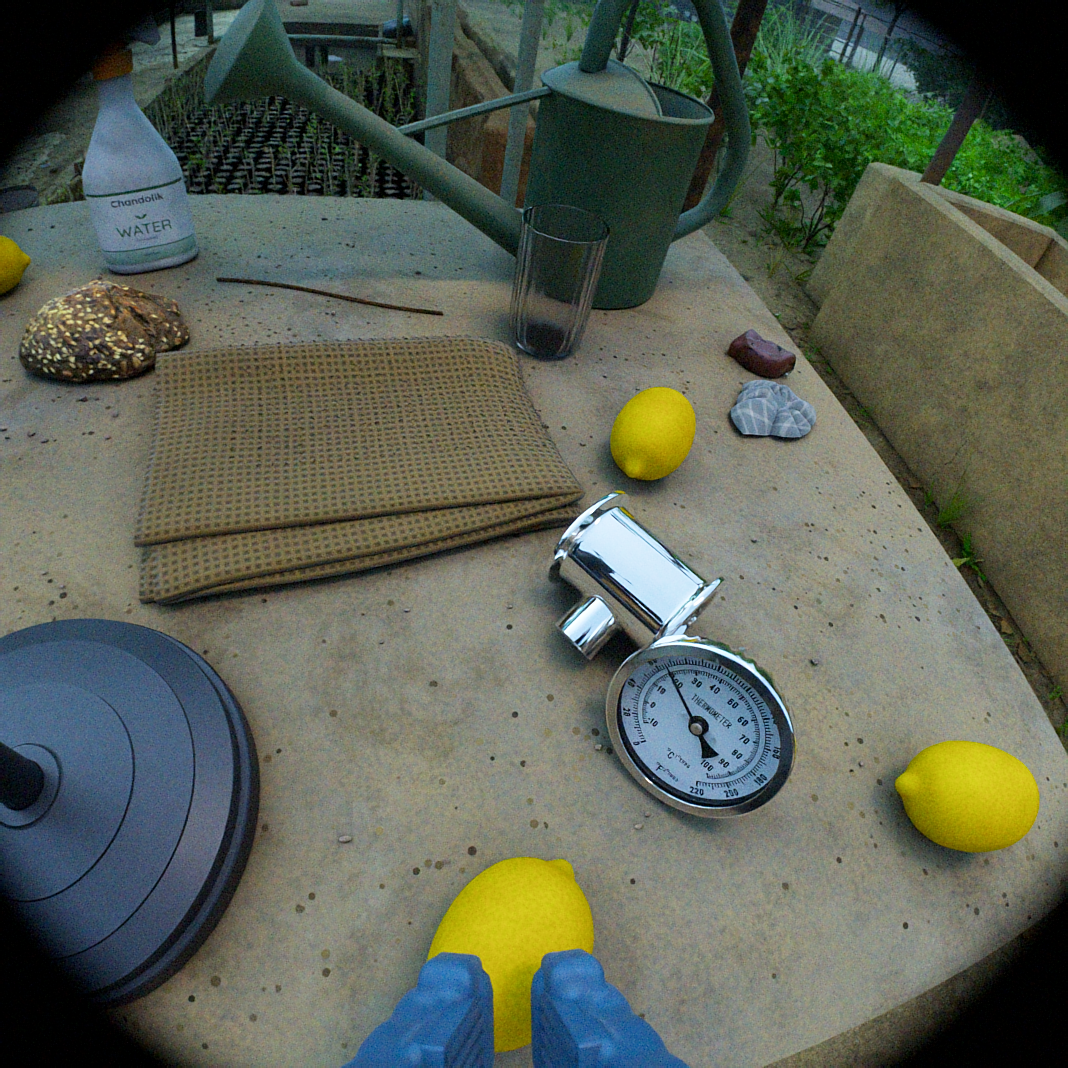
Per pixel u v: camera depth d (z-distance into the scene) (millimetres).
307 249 513
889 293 1825
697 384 473
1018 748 302
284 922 203
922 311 1704
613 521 283
